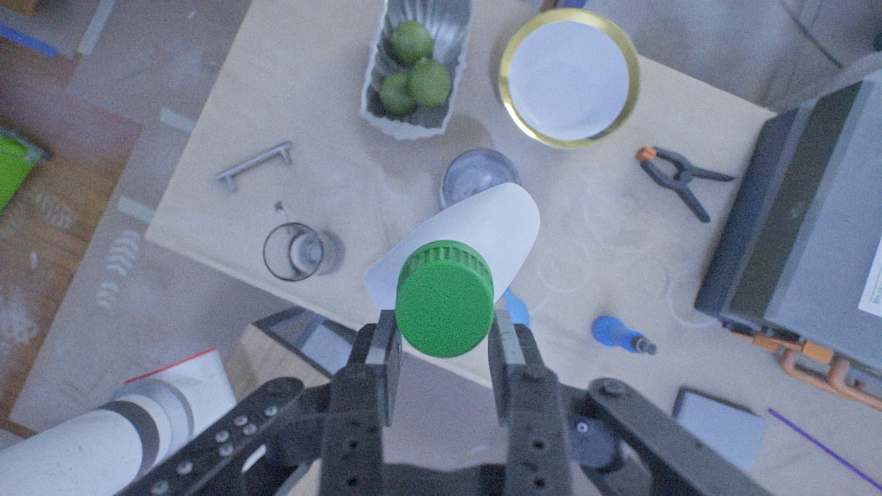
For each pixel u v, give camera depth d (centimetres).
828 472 69.2
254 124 69.9
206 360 58.9
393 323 14.4
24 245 147.8
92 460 40.6
